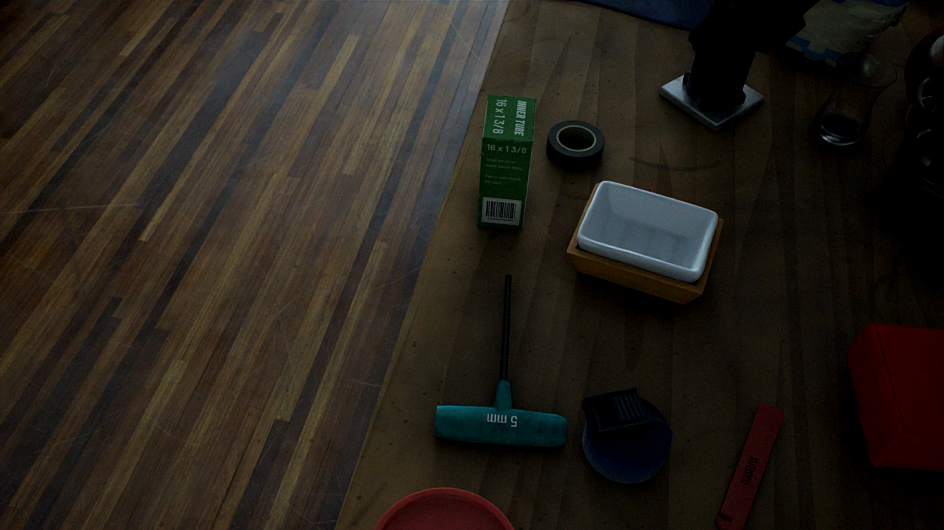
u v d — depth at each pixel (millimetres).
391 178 2093
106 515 1494
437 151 2165
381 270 1892
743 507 621
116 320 1780
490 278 768
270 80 2345
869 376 654
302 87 2328
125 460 1566
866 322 745
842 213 836
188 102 2271
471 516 539
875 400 640
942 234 517
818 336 734
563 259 786
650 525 615
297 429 1619
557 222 818
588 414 641
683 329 735
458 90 2337
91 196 2024
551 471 641
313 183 2074
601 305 751
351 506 618
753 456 649
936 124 732
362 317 1803
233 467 1562
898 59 1015
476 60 2433
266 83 2336
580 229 746
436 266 776
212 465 1564
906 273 785
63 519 1487
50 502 1508
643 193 778
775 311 751
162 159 2118
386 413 671
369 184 2077
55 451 1575
